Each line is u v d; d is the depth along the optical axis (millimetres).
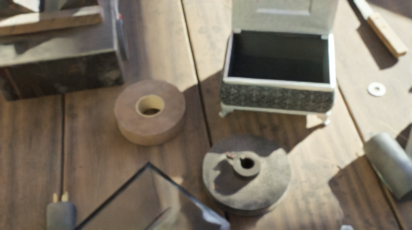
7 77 600
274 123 611
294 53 638
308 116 616
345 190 549
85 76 621
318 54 634
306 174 564
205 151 588
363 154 578
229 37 626
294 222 527
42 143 603
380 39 698
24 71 596
